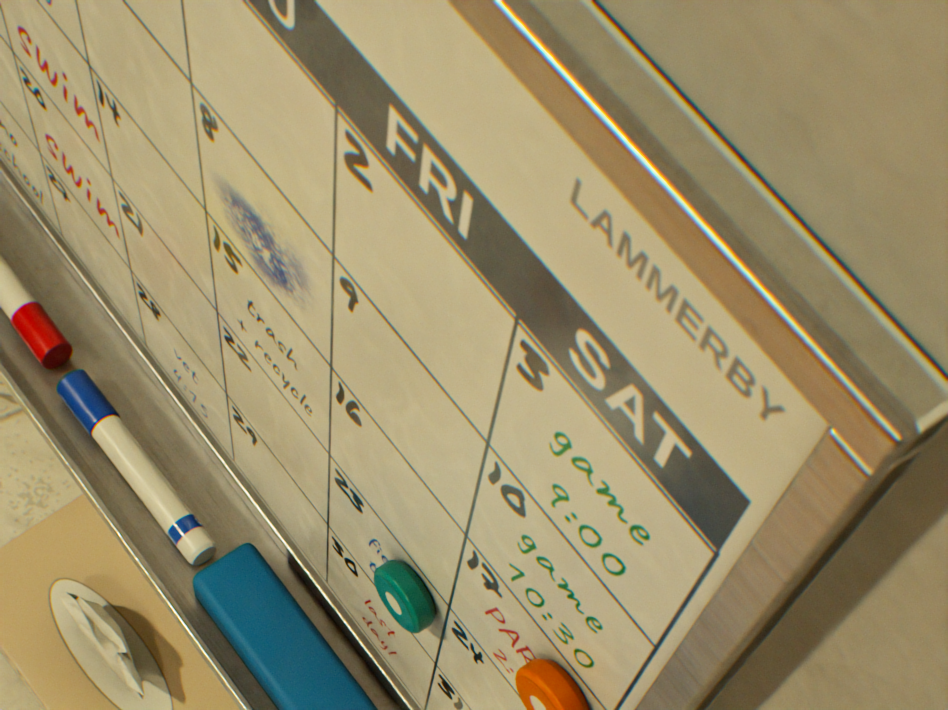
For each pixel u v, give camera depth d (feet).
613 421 1.183
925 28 0.746
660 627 1.336
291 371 1.840
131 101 1.764
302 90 1.327
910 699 1.128
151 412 2.471
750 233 0.902
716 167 0.916
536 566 1.511
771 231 0.903
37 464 3.762
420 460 1.625
